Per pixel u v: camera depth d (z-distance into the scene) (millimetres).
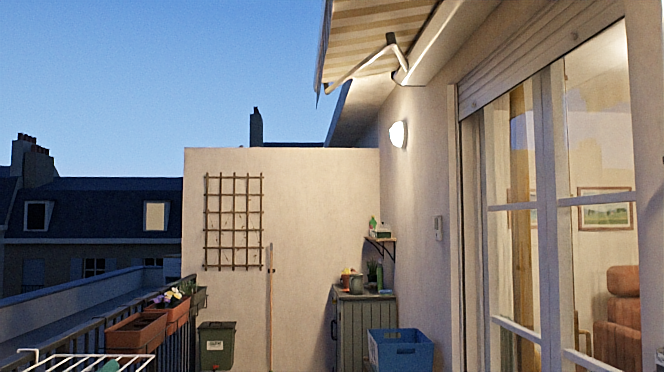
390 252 4106
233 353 4222
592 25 1342
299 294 4527
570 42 1455
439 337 2664
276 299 4510
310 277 4546
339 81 2634
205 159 4571
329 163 4644
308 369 4477
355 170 4655
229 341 4075
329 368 4490
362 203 4634
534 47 1693
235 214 4548
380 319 3734
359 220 4619
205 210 4533
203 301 3828
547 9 1596
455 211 2498
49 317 7171
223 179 4567
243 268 4513
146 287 11430
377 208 4640
